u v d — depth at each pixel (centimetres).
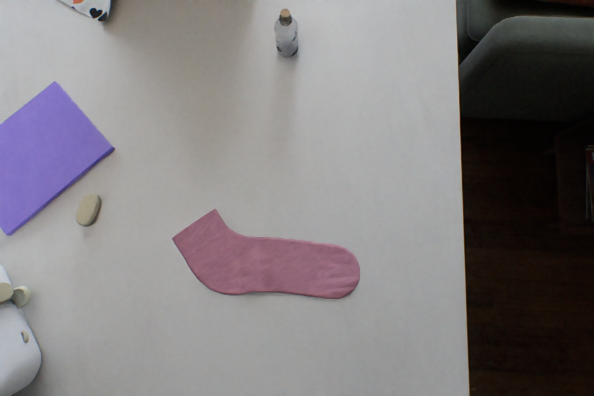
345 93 64.3
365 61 65.2
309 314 58.5
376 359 57.2
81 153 62.4
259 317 58.6
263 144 63.1
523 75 98.6
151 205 61.8
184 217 61.4
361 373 57.0
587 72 95.3
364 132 63.1
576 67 93.2
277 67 65.3
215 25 66.8
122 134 63.9
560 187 130.6
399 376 56.8
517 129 147.4
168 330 58.5
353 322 58.2
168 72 65.6
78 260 60.6
